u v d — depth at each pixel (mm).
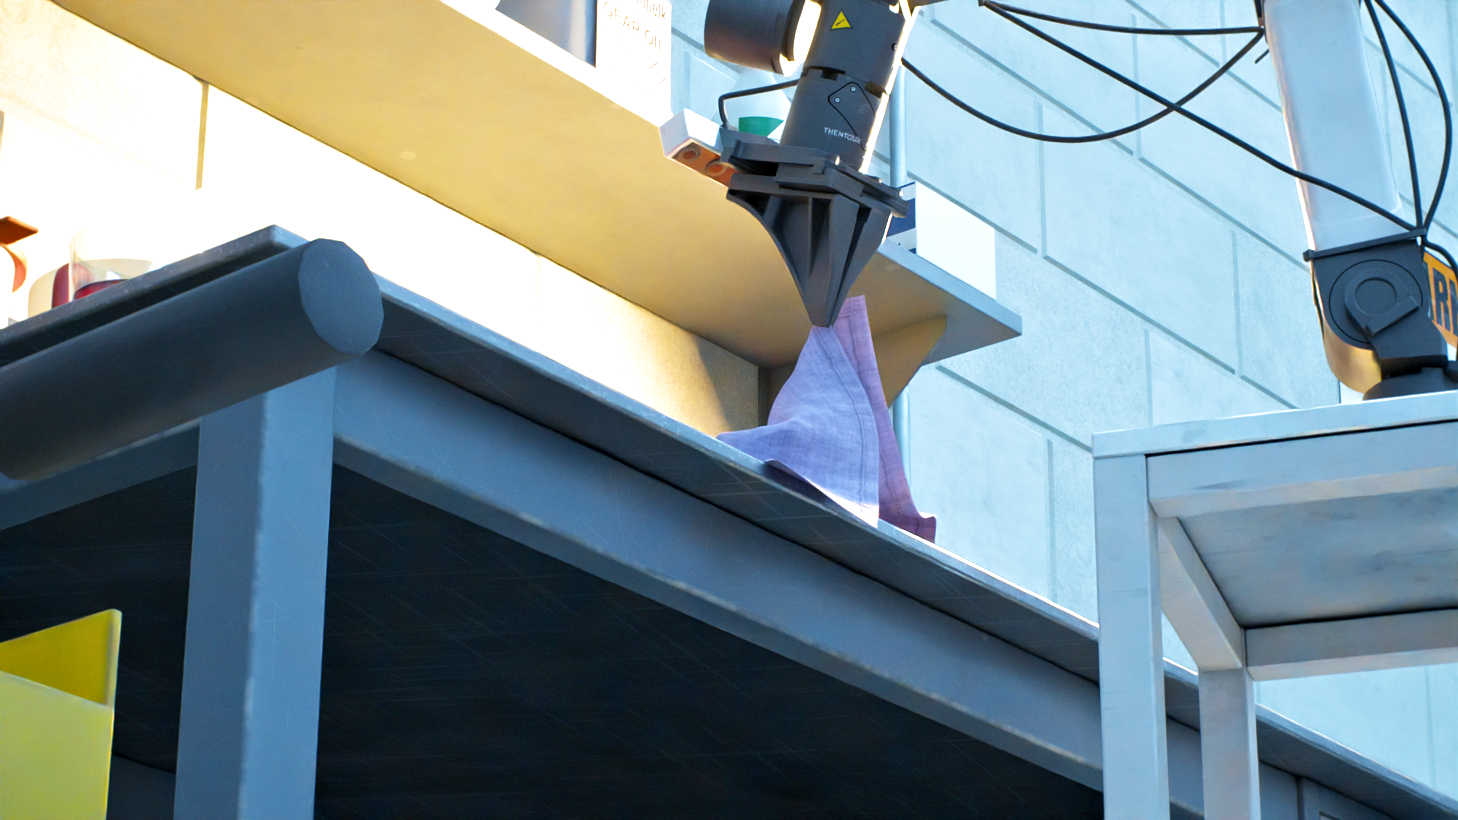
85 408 843
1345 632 2229
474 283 3147
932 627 2260
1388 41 4771
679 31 3486
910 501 2191
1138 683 1946
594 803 2657
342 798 2650
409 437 1911
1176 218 4189
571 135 3016
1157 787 1922
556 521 1991
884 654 2211
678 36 3488
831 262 2224
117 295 1862
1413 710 4364
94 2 2816
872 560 2195
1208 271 4220
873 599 2216
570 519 2002
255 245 1804
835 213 2219
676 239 3196
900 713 2462
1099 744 2383
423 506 2119
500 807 2668
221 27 2851
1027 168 3947
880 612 2219
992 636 2313
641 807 2666
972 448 3722
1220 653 2213
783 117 3292
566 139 3022
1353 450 1959
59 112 2797
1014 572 3728
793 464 2142
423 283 3093
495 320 3158
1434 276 4704
